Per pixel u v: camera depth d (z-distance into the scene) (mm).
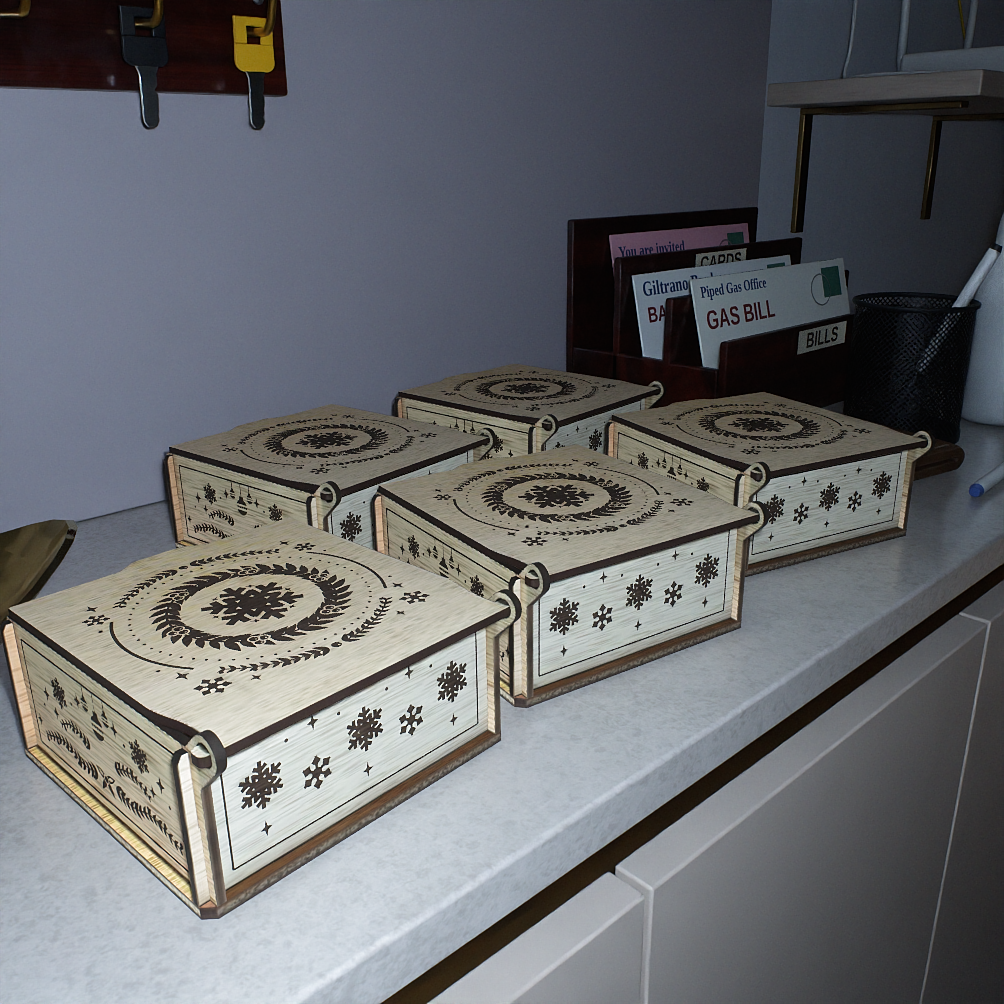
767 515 376
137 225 515
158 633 287
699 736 329
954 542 488
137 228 515
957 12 1119
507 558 340
